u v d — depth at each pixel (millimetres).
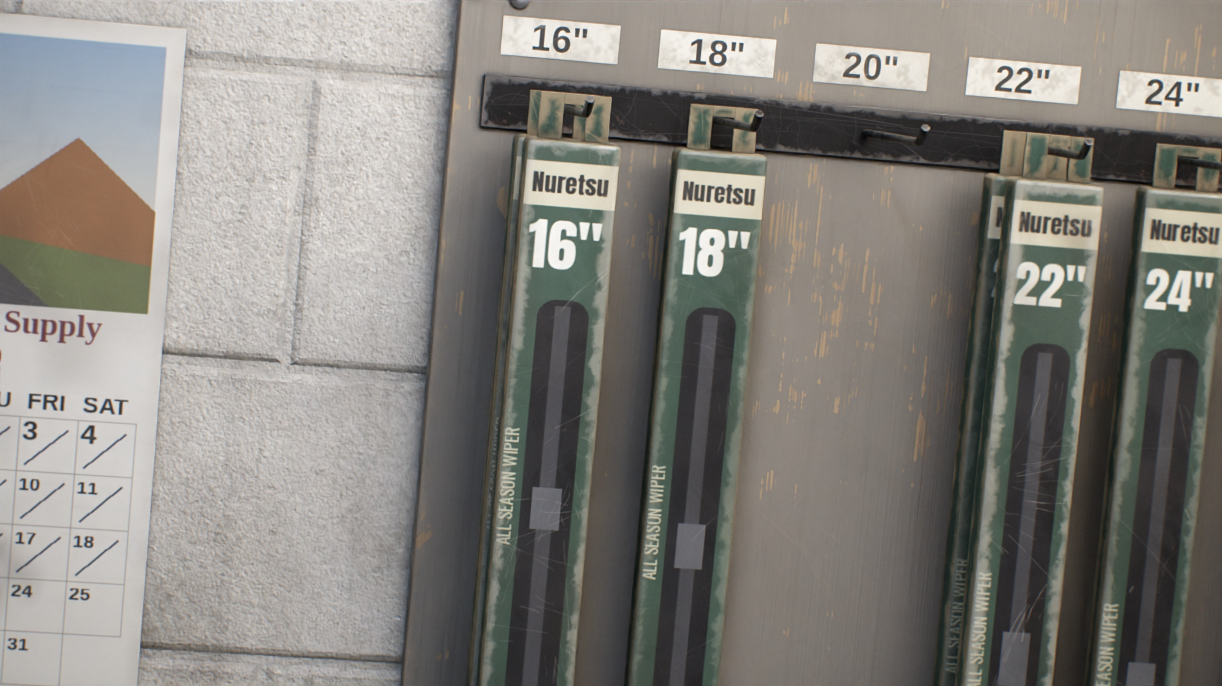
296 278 2110
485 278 2106
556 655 2027
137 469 2104
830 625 2172
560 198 1992
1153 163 2160
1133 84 2155
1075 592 2195
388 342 2121
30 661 2110
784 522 2158
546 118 1997
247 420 2114
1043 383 2054
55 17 2063
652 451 2078
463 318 2108
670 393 2074
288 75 2092
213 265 2098
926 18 2128
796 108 2119
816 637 2171
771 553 2159
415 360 2125
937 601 2181
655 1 2100
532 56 2092
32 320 2082
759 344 2140
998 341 2049
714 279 2069
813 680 2175
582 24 2094
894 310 2151
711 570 2092
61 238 2078
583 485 2016
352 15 2091
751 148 2075
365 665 2150
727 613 2160
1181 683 2215
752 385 2143
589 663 2150
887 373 2155
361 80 2100
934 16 2129
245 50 2084
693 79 2110
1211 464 2198
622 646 2152
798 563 2163
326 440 2123
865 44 2125
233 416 2112
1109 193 2163
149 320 2093
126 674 2120
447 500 2122
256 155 2093
